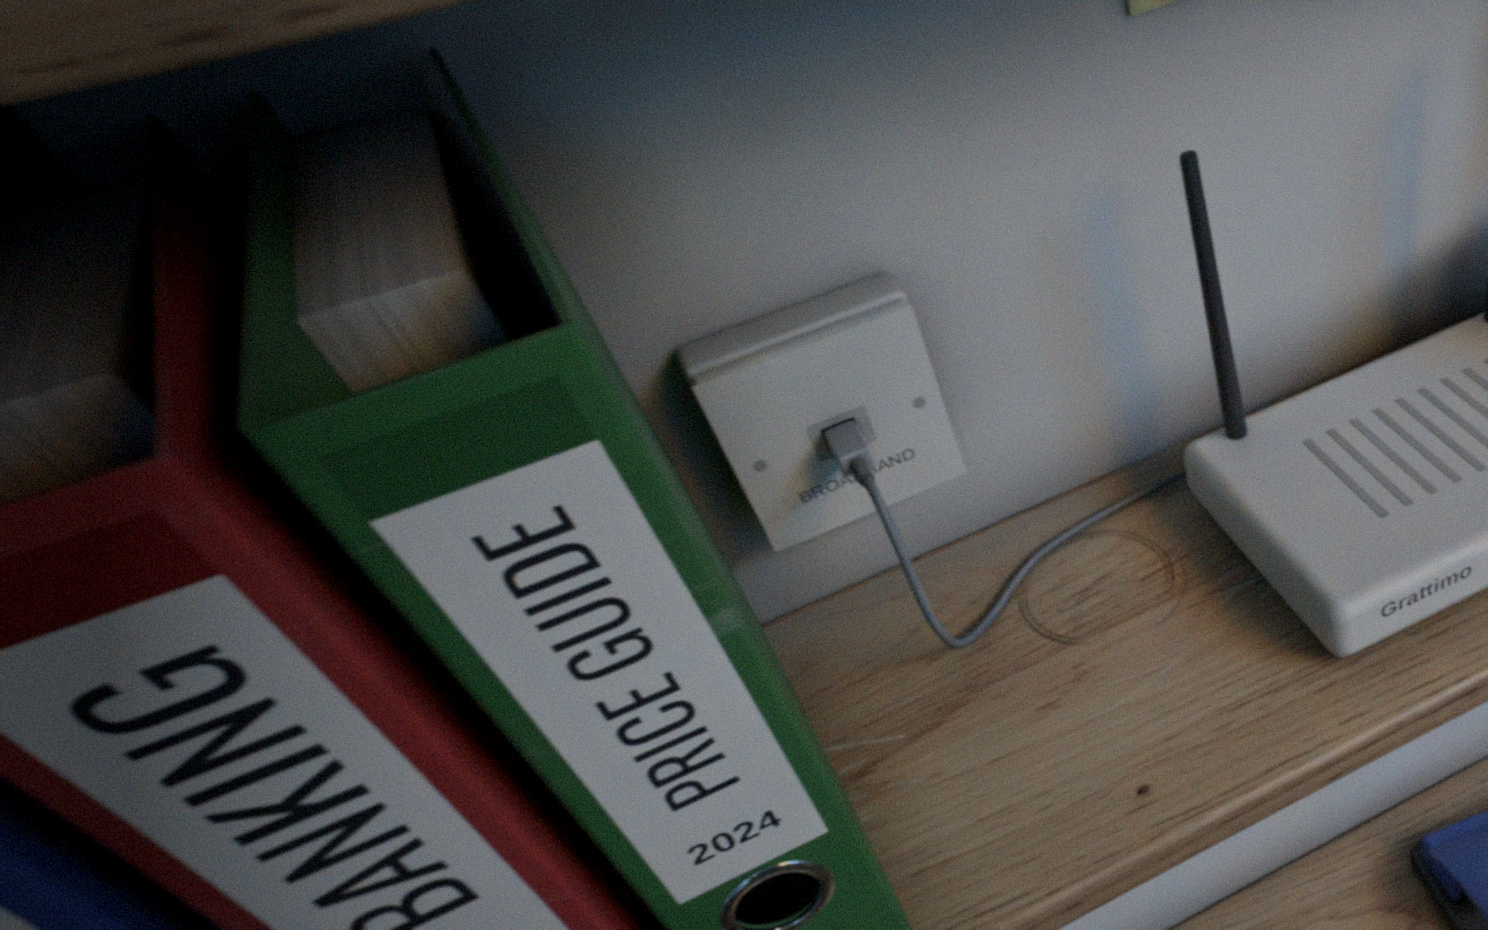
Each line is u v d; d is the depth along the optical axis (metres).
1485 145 0.591
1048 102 0.477
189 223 0.327
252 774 0.278
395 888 0.312
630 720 0.314
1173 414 0.600
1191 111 0.508
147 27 0.193
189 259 0.310
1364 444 0.534
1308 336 0.611
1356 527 0.498
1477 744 0.936
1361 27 0.522
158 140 0.345
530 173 0.412
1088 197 0.509
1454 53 0.552
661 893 0.355
